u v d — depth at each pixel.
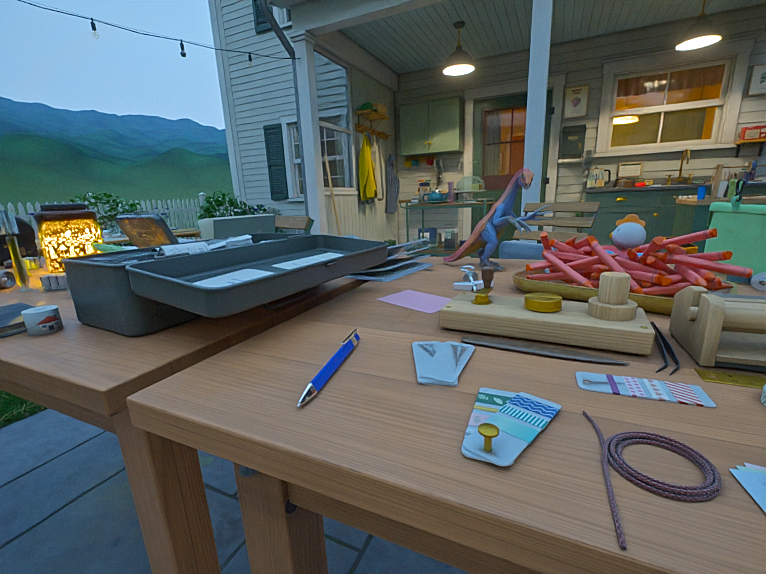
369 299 0.561
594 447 0.219
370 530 0.298
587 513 0.175
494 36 3.836
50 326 0.461
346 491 0.216
